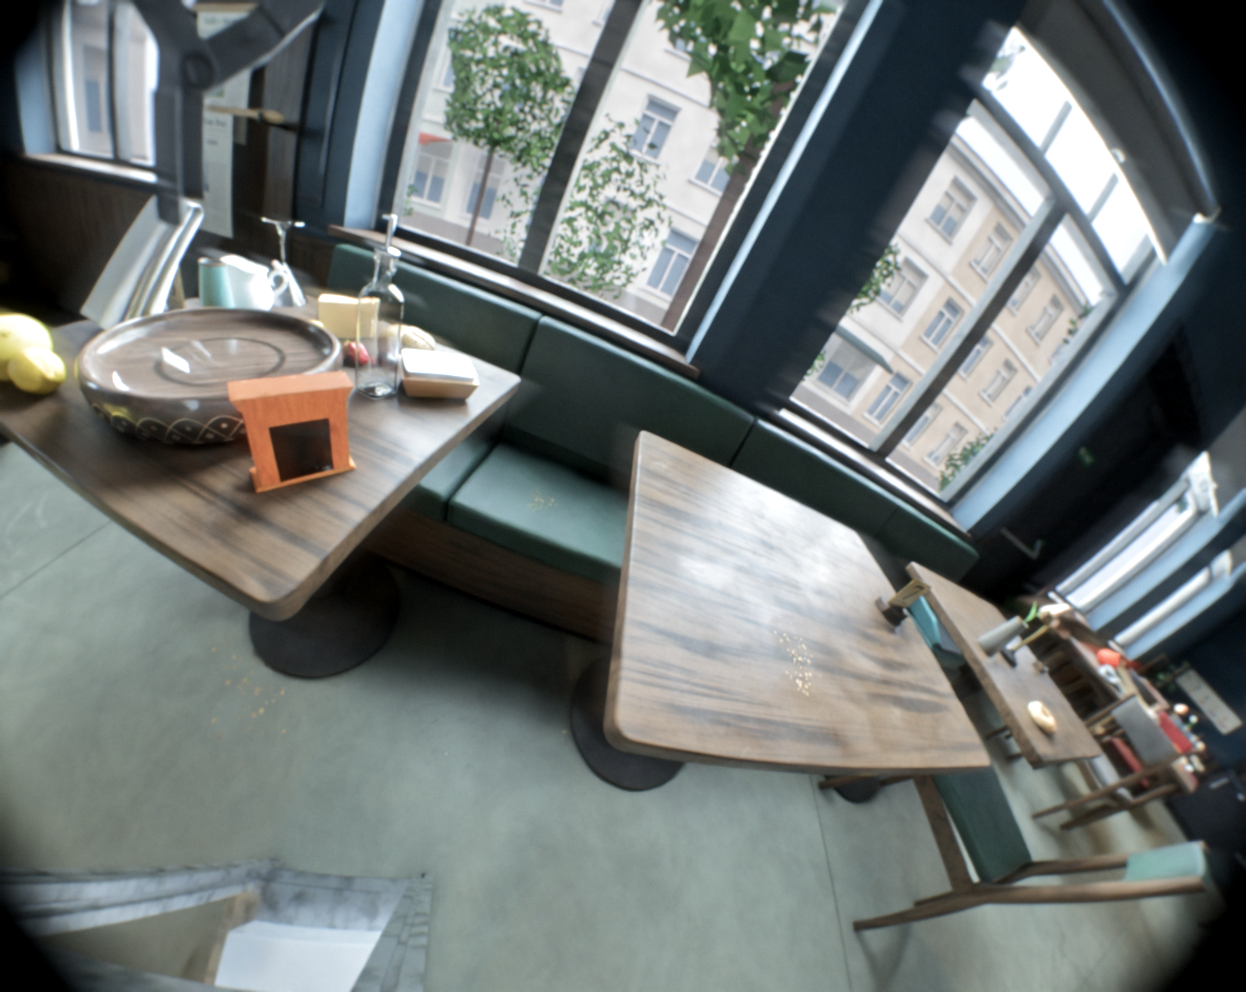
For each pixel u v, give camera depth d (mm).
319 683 656
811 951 525
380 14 468
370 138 690
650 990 418
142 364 225
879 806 929
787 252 773
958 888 449
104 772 291
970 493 1241
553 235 944
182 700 462
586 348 884
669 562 439
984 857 457
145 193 644
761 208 816
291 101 561
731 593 441
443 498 742
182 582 618
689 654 335
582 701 915
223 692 524
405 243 889
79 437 176
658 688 291
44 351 160
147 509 184
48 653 328
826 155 624
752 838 752
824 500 1063
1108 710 965
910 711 385
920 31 409
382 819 518
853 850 777
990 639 645
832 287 804
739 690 321
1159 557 1322
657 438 751
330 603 752
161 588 575
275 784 464
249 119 570
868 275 769
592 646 1094
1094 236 622
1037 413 1012
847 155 615
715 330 913
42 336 166
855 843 798
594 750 815
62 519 489
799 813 847
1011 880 445
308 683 643
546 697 898
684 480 644
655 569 418
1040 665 722
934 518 1156
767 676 350
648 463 636
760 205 822
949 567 1190
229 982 152
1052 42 342
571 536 814
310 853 411
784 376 963
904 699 401
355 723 635
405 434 413
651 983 429
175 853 286
